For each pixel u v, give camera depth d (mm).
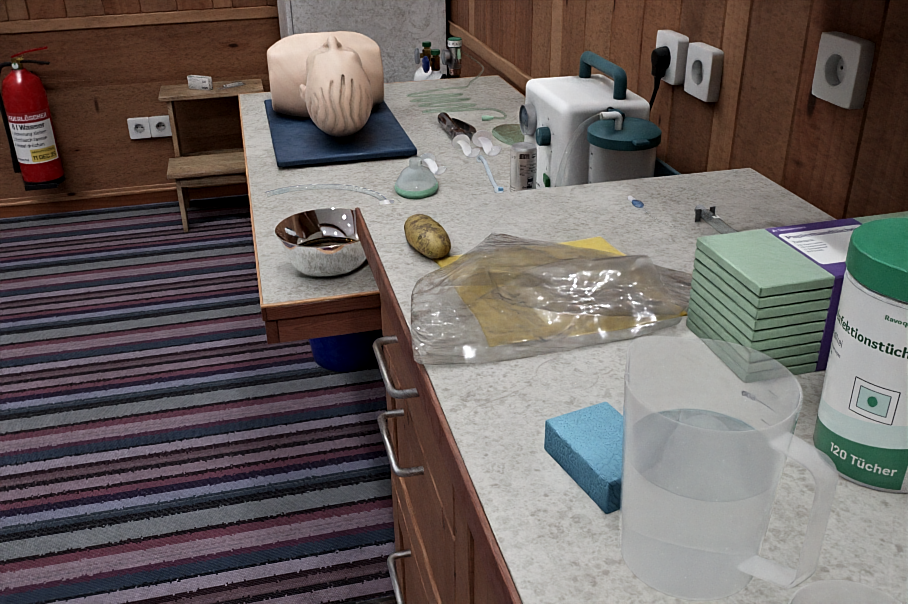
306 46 2049
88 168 3614
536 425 747
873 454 652
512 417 758
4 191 3573
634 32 1712
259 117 2195
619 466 649
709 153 1491
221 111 3641
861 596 572
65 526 1953
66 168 3592
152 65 3493
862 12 1082
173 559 1859
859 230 644
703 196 1223
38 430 2279
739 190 1242
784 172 1289
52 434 2263
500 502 660
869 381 632
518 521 642
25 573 1826
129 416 2331
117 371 2533
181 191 3369
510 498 664
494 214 1173
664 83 1618
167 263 3190
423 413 1015
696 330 874
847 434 662
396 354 1177
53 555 1872
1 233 3464
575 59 2030
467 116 2176
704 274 844
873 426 643
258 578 1808
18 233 3461
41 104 3323
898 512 643
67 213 3645
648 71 1675
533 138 1614
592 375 816
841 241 835
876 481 660
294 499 2027
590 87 1553
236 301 2915
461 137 1929
